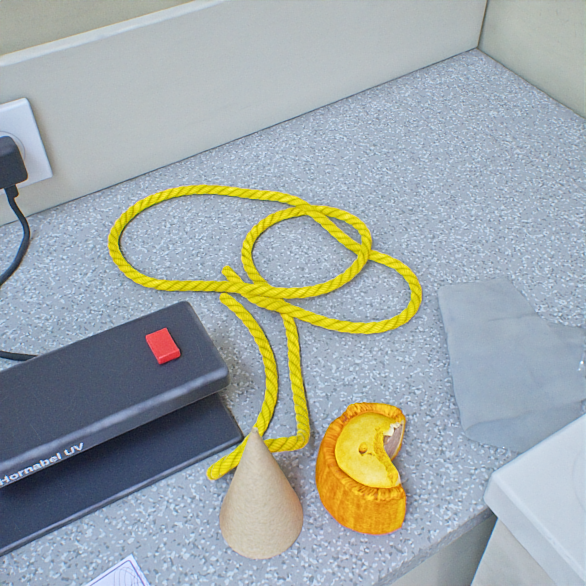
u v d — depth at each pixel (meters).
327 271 0.701
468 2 0.901
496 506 0.463
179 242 0.727
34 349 0.640
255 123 0.834
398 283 0.691
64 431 0.492
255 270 0.689
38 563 0.519
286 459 0.570
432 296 0.681
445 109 0.874
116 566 0.516
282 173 0.797
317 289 0.665
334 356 0.635
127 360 0.530
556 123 0.854
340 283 0.672
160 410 0.515
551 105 0.877
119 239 0.730
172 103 0.757
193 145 0.806
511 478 0.450
